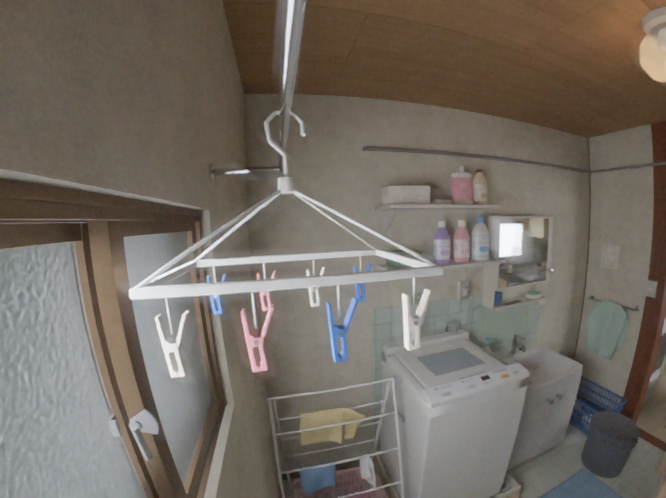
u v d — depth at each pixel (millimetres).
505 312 1765
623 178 1572
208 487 388
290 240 1395
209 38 529
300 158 1357
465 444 1061
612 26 602
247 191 1320
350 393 1575
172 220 419
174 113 361
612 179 1660
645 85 889
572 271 1904
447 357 1335
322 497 1367
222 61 692
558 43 767
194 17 408
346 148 1401
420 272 268
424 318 1487
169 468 298
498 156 1614
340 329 255
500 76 1079
